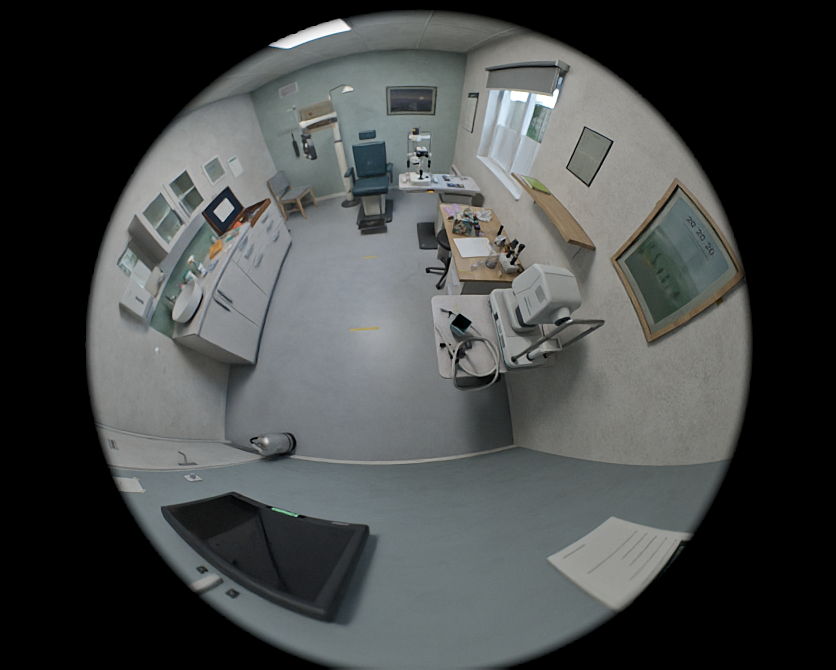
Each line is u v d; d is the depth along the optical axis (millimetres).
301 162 1958
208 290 958
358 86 941
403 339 1824
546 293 594
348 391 1634
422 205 2664
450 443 1503
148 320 500
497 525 411
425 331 1859
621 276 481
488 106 893
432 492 774
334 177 2432
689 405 174
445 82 975
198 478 365
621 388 529
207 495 301
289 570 140
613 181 343
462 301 1077
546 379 1113
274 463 1042
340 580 157
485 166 1408
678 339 248
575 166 501
